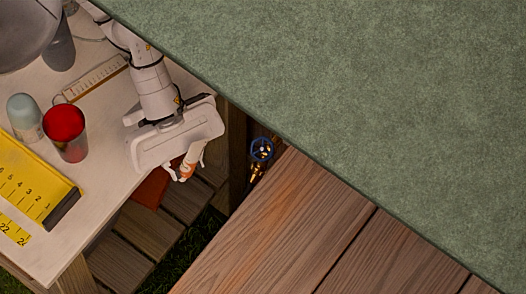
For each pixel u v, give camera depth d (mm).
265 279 1937
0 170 2104
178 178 2025
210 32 1015
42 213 2069
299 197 2005
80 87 2176
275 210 1993
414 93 979
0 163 2110
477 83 976
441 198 952
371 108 980
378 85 985
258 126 2665
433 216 948
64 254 2044
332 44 1000
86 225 2070
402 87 982
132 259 2621
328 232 1978
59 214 2048
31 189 2089
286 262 1951
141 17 1026
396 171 962
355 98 984
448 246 940
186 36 1016
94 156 2131
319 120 982
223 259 1950
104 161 2127
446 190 953
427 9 999
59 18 1875
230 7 1020
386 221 1991
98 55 2227
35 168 2108
